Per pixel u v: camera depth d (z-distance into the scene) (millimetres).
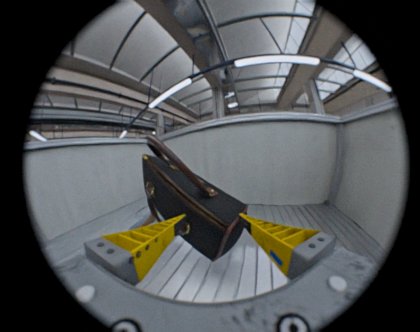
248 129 552
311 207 419
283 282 111
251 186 621
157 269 178
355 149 171
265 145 533
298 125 413
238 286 143
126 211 503
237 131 584
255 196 623
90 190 304
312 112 1639
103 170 420
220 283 160
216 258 120
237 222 126
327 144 342
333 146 324
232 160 642
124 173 610
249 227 86
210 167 716
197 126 646
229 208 147
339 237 133
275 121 473
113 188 500
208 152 696
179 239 349
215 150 677
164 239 57
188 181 180
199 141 711
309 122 375
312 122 366
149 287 102
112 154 493
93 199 317
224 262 236
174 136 804
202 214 109
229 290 130
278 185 544
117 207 507
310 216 348
